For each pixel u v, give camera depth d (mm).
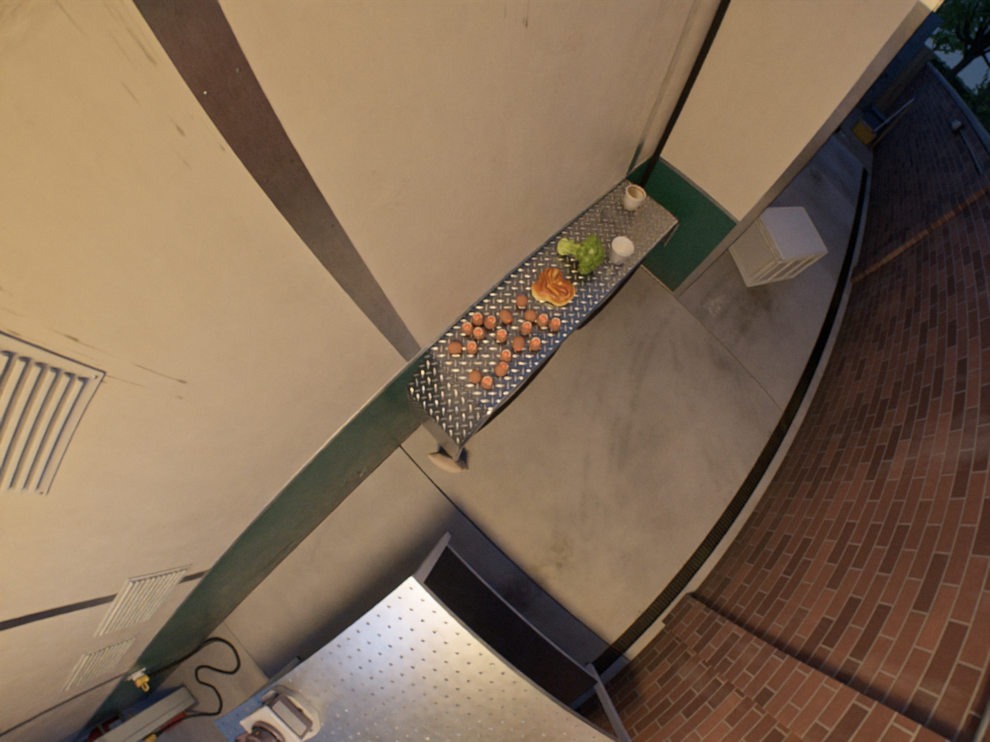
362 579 1629
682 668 1182
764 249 1888
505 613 1410
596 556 1694
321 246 503
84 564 332
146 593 593
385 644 867
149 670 887
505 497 1777
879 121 2650
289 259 469
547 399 1921
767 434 1876
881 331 1524
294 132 325
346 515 1724
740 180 1197
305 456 1001
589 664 1486
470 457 1830
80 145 122
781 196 2447
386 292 751
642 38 631
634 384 1952
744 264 2120
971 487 463
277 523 1187
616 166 1221
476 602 1423
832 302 2173
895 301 1486
